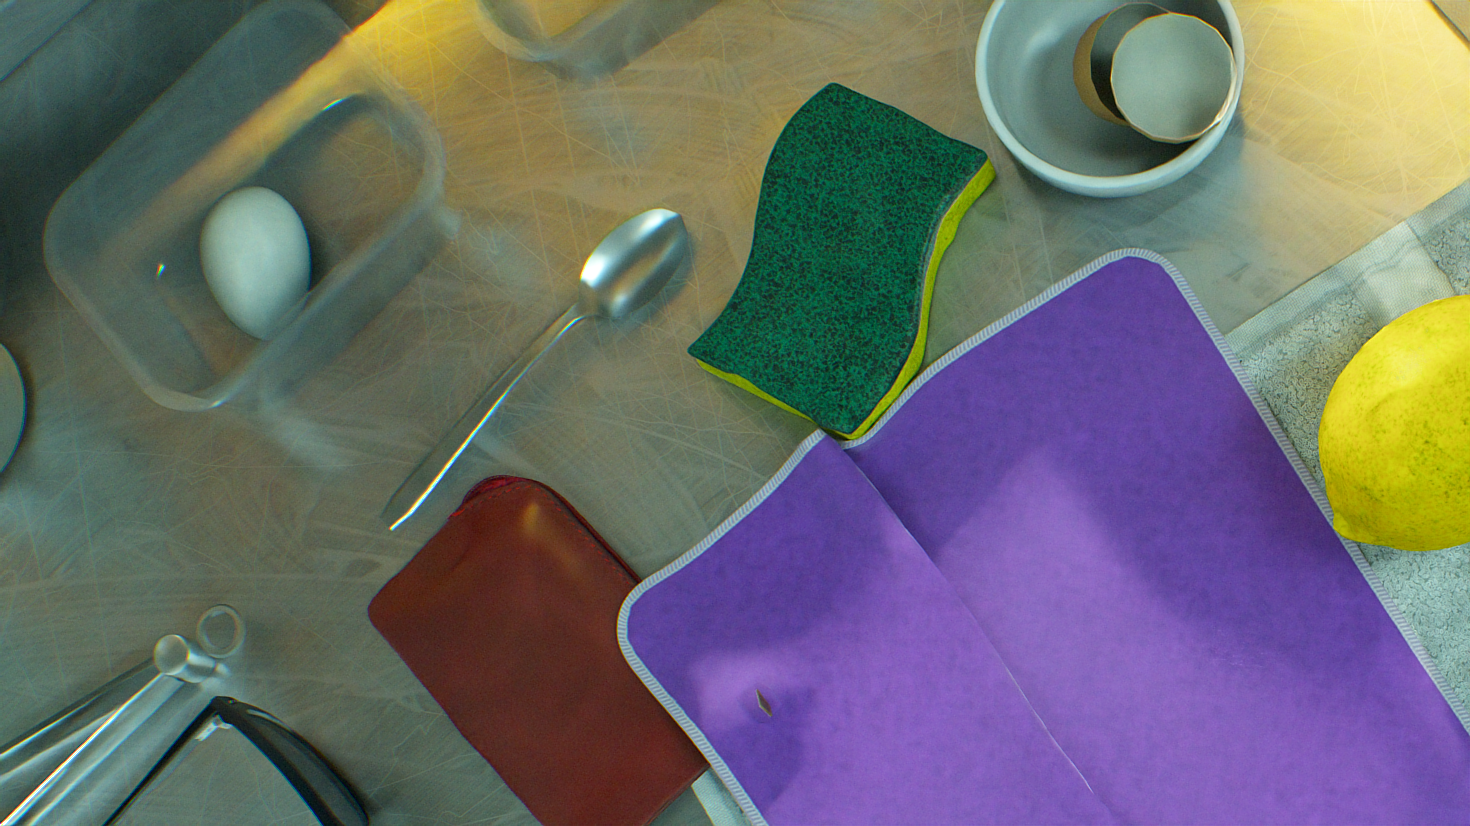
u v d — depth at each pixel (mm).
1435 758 930
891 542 935
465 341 960
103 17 980
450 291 962
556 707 929
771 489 947
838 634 938
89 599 948
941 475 949
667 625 933
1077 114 964
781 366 930
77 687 943
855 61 973
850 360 929
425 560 942
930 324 958
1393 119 967
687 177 967
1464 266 956
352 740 940
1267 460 945
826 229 938
